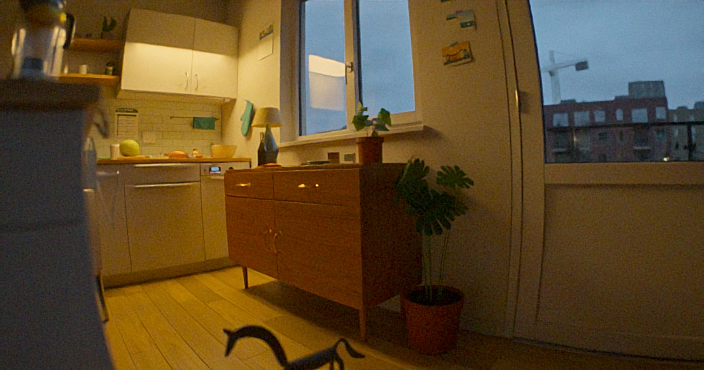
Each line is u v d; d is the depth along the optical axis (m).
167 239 2.248
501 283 1.362
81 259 0.349
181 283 2.187
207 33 2.663
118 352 1.158
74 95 0.328
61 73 1.859
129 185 2.048
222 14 3.104
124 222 2.016
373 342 1.420
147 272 2.182
